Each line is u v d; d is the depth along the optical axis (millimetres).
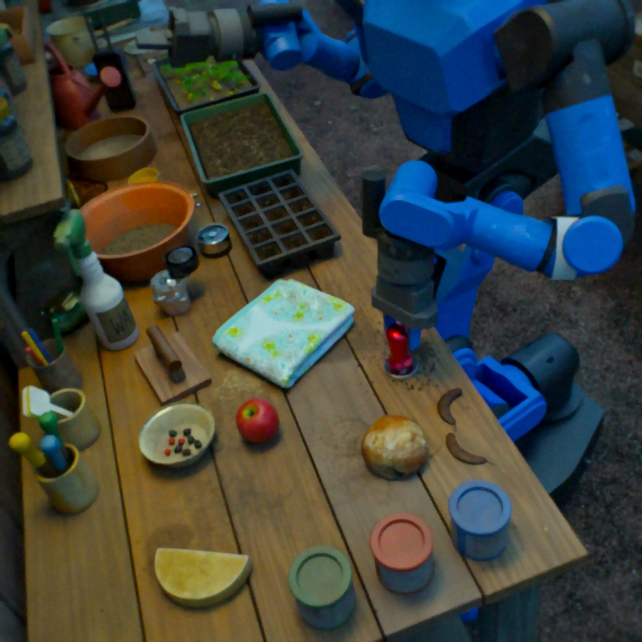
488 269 1442
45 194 1225
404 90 1205
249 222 1591
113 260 1498
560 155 1027
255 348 1309
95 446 1256
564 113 1000
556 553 1008
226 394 1301
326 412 1241
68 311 1453
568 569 1012
